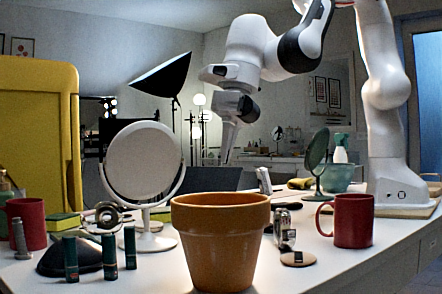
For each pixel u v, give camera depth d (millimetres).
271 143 4948
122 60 4952
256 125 5120
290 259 661
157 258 722
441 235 1041
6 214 800
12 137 1406
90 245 655
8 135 1391
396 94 1020
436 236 1005
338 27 4205
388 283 782
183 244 562
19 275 588
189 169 1268
